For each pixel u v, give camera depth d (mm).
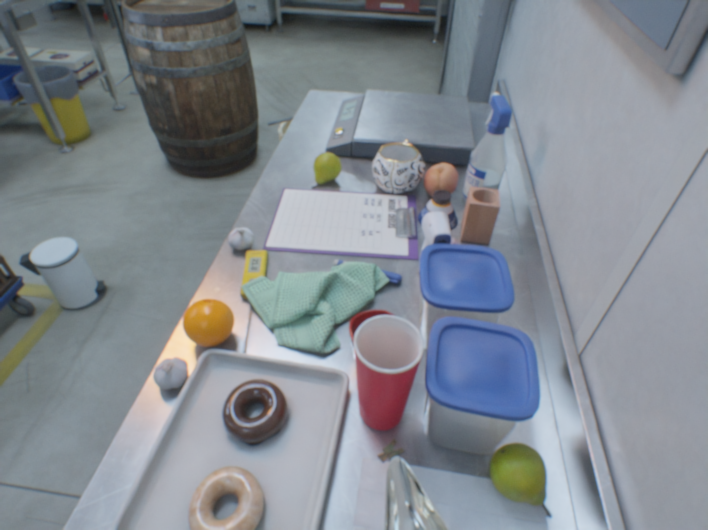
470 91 1651
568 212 743
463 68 2158
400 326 578
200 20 2165
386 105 1285
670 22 459
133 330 1872
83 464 1465
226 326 699
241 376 688
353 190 1075
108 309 1953
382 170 1020
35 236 2303
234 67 2380
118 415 1593
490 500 566
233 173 2776
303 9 4762
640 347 488
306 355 723
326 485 554
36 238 2291
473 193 907
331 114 1380
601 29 692
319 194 1052
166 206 2517
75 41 4559
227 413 610
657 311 464
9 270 1799
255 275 830
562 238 757
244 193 2627
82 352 1786
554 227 802
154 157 2907
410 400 667
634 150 549
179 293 2031
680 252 438
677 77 476
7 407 1606
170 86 2299
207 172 2689
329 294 794
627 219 547
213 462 591
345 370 703
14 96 2852
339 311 774
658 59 477
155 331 1870
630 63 585
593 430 554
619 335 535
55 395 1645
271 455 600
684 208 439
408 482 513
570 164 759
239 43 2380
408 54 4479
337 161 1064
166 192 2618
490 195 912
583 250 666
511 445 560
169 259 2196
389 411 587
